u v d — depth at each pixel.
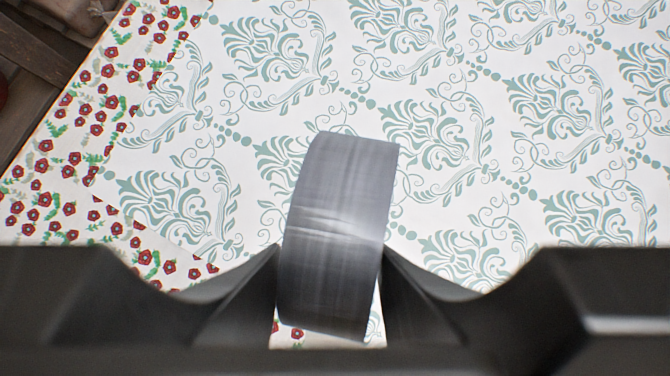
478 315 0.060
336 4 0.452
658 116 0.448
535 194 0.430
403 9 0.456
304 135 0.431
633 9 0.467
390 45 0.448
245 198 0.420
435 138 0.435
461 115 0.438
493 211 0.427
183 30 0.444
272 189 0.422
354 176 0.134
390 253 0.132
